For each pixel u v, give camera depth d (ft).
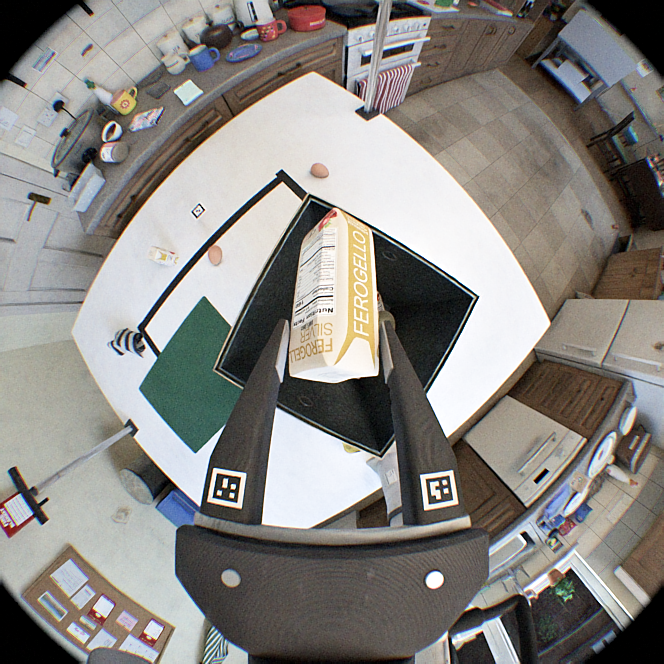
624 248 4.261
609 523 1.282
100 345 2.142
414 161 1.929
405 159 1.928
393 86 2.846
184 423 2.202
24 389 2.166
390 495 1.626
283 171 1.954
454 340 1.053
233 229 2.015
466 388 2.147
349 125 1.891
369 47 1.871
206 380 2.148
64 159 1.106
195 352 2.121
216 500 0.197
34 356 2.786
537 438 3.010
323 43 1.608
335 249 0.423
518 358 2.114
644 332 1.791
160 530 3.310
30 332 2.609
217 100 1.735
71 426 3.047
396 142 1.908
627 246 3.699
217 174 1.952
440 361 1.049
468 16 1.226
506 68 3.712
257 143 1.917
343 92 1.834
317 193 1.979
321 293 0.393
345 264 0.410
